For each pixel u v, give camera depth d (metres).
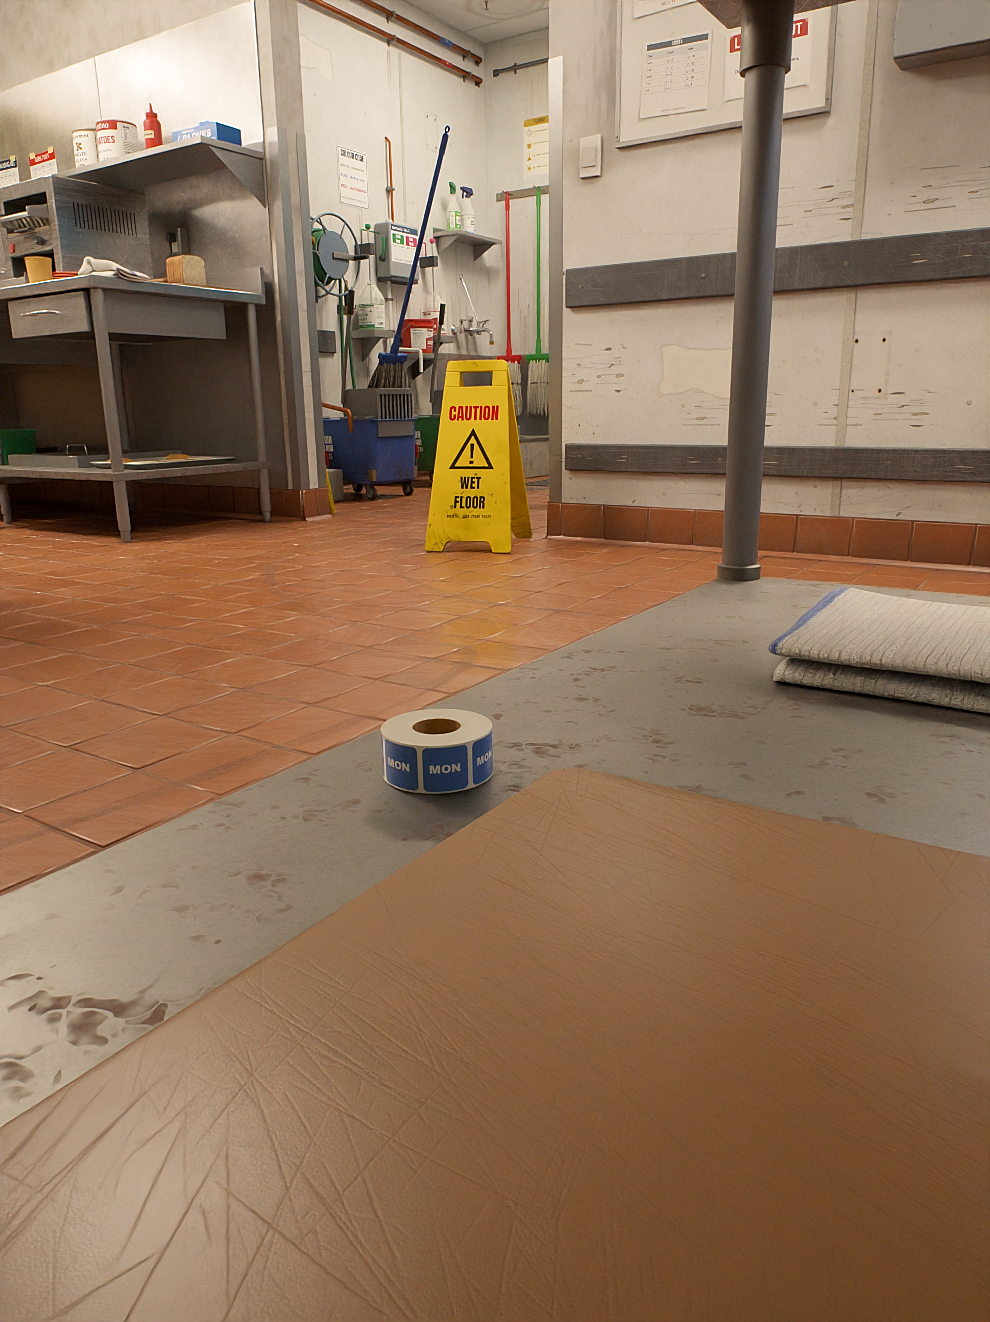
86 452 3.760
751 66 0.933
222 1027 0.248
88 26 3.927
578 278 2.957
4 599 2.356
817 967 0.270
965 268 2.371
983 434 2.456
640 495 3.039
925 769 0.515
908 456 2.550
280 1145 0.207
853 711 0.613
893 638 0.678
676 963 0.273
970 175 2.336
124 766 1.233
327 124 4.975
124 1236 0.184
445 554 2.956
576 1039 0.241
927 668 0.617
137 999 0.323
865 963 0.271
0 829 1.046
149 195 3.953
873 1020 0.246
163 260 3.997
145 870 0.415
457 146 5.913
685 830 0.358
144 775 1.197
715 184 2.681
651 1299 0.170
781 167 2.574
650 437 2.973
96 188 3.594
